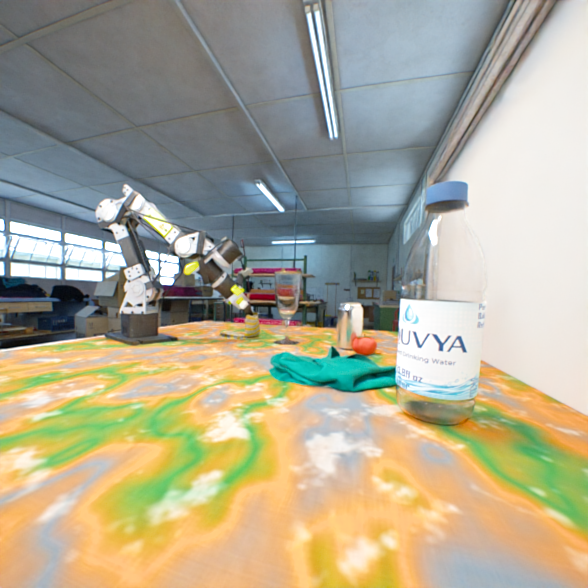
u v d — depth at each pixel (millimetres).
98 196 5343
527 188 439
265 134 3210
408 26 1810
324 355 623
